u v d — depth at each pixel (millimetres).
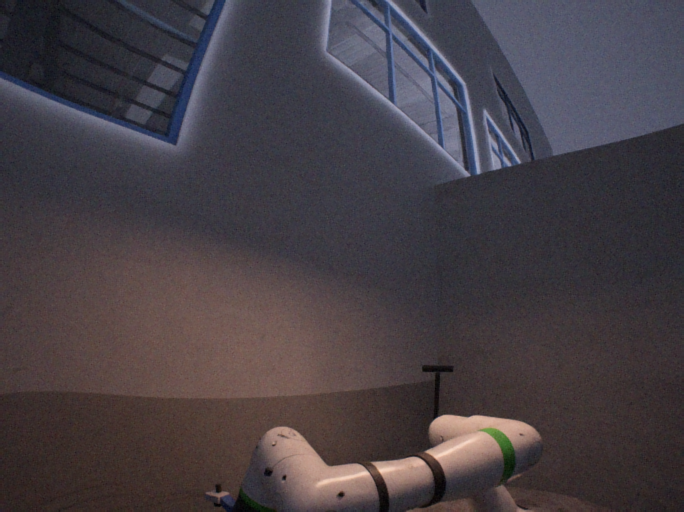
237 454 1361
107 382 1024
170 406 1191
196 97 1436
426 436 2495
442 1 4851
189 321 1317
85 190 1046
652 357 1665
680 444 1526
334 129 2141
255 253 1601
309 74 2035
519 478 2033
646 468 1585
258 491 483
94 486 909
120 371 1071
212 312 1400
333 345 1893
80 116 1030
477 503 741
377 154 2460
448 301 2775
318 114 2048
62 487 851
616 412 1731
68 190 995
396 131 2720
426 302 2692
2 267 822
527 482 1986
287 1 1967
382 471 451
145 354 1158
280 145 1793
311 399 1724
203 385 1315
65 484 857
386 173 2510
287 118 1853
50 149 948
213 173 1480
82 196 1036
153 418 1127
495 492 738
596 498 1694
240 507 489
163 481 1088
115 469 969
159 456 1105
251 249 1588
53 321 915
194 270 1365
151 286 1218
